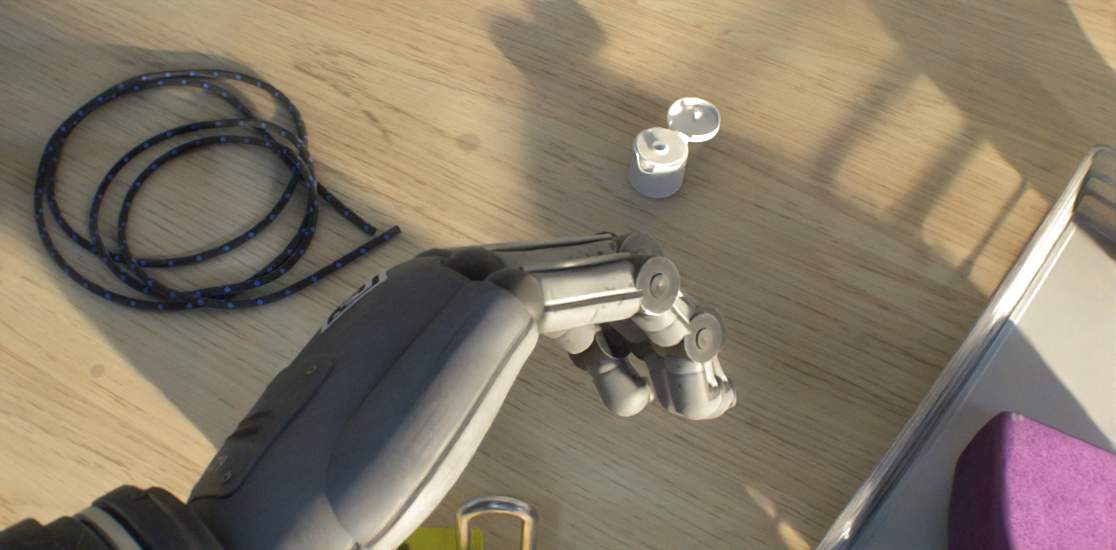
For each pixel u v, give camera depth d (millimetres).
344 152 616
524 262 277
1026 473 450
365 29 672
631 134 633
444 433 234
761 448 525
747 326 563
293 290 558
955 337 565
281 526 222
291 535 222
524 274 255
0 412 514
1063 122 659
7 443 505
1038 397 543
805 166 626
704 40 680
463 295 250
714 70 666
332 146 618
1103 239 604
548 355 549
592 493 508
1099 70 689
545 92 648
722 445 525
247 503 228
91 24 668
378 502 227
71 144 611
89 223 573
